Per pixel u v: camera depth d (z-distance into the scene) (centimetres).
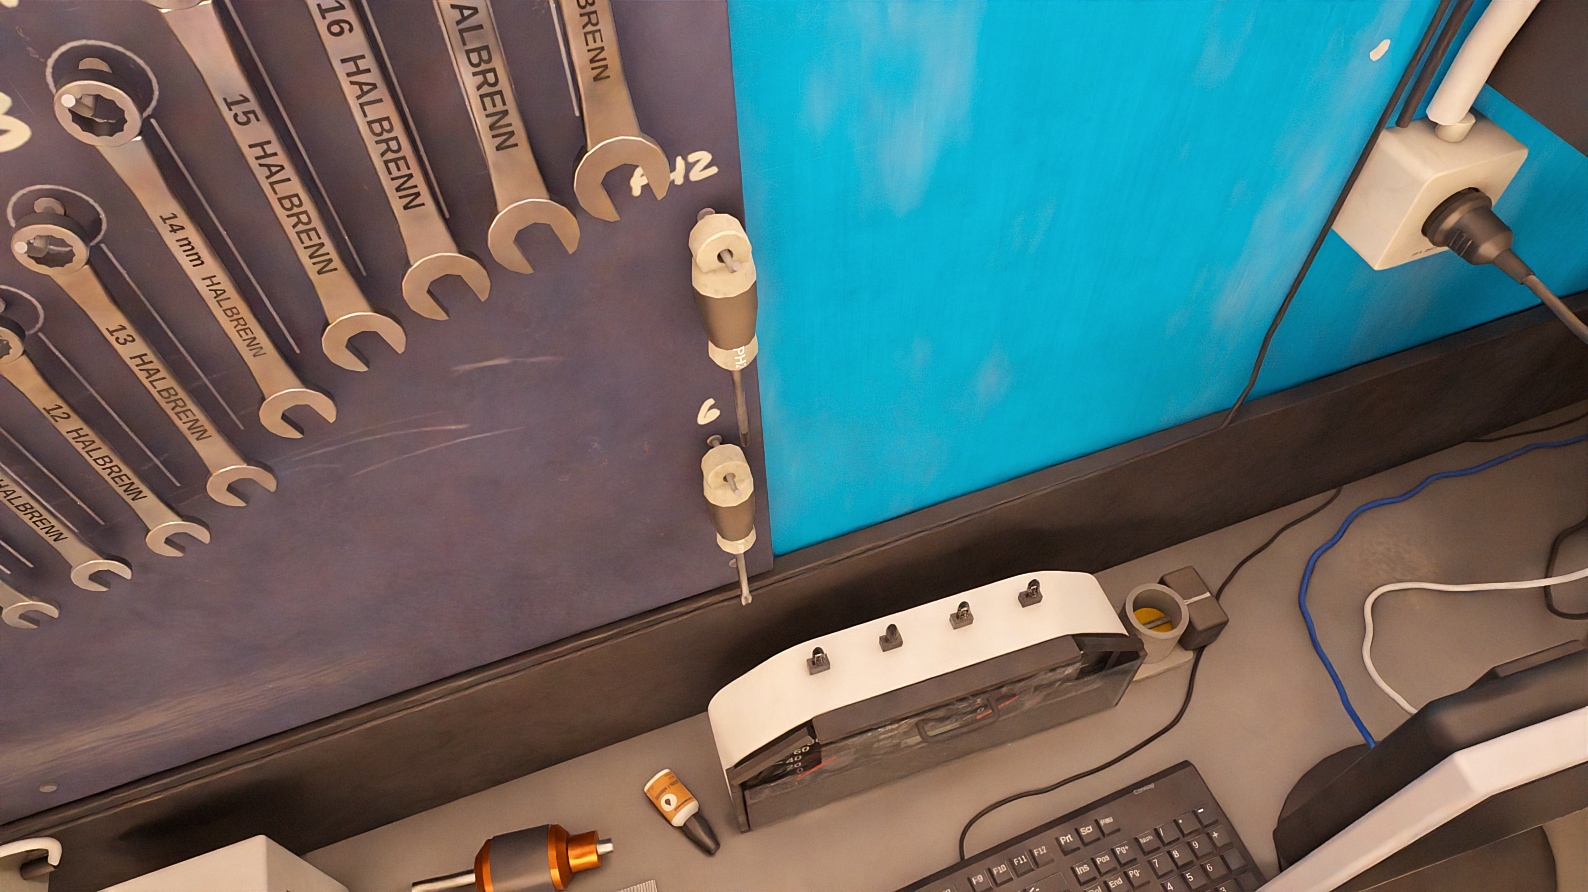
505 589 66.5
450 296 46.7
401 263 44.4
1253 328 78.4
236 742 69.2
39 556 50.0
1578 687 54.5
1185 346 76.9
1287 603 97.6
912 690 76.4
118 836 72.5
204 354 44.4
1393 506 103.9
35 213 35.8
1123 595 98.5
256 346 42.2
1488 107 67.0
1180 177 61.4
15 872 67.9
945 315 63.6
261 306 43.5
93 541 50.5
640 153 41.0
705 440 61.8
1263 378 85.4
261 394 47.2
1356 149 65.5
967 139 52.9
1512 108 68.1
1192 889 80.2
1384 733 89.6
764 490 68.3
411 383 49.9
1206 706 91.5
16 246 34.2
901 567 83.7
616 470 61.0
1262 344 79.7
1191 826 83.0
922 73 48.6
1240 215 66.5
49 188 36.6
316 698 68.5
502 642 71.4
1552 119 58.6
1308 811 67.9
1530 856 81.9
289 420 46.1
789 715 76.5
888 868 83.8
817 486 73.7
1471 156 62.8
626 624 75.4
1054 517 86.7
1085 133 55.6
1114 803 84.5
